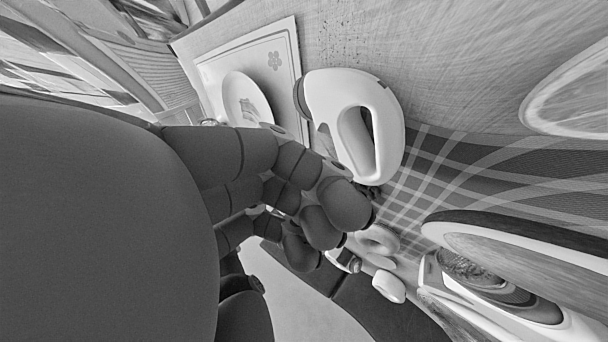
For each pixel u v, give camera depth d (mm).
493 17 82
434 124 121
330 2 111
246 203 90
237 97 294
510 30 82
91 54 1331
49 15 1254
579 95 71
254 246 1361
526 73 86
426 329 759
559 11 79
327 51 143
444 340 744
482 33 85
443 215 138
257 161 69
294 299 995
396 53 107
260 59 199
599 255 97
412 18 92
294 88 146
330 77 114
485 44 86
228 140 53
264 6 146
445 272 167
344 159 153
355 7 104
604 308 100
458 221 124
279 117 263
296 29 140
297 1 125
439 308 274
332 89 115
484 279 159
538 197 115
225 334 50
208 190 67
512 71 87
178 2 636
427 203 177
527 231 106
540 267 105
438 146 129
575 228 120
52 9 1215
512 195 120
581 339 132
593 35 80
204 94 421
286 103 231
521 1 79
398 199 211
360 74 108
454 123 110
